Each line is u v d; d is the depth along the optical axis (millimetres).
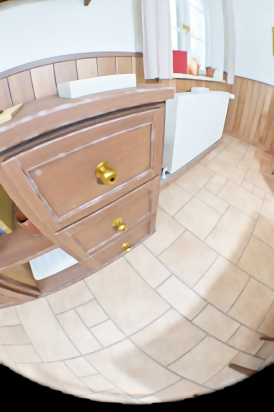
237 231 721
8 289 211
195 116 976
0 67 272
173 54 848
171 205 983
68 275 478
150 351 197
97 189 316
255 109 1458
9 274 271
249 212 822
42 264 467
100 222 376
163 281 546
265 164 1288
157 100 299
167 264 627
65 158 234
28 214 232
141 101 272
